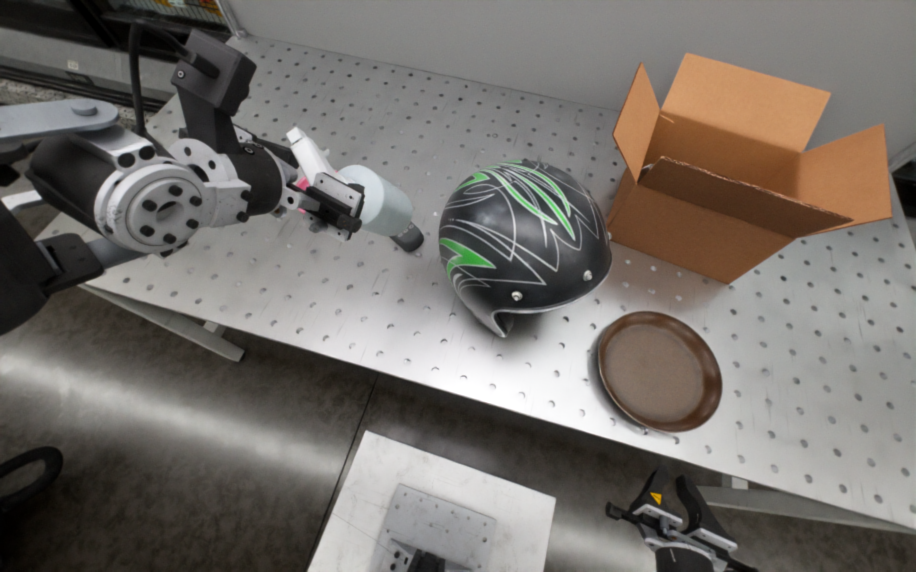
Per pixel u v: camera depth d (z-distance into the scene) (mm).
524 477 1230
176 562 1104
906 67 711
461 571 695
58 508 1156
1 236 170
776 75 782
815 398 633
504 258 475
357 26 941
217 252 730
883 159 551
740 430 607
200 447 1244
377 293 709
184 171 205
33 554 1103
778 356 665
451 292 705
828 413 623
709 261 698
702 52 783
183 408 1298
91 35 1520
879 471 585
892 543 1175
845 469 585
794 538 1174
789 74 774
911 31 665
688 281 729
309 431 1276
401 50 965
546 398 621
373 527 761
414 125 904
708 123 696
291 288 699
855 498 567
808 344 677
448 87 971
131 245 198
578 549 1145
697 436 601
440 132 896
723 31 741
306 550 1126
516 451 1265
